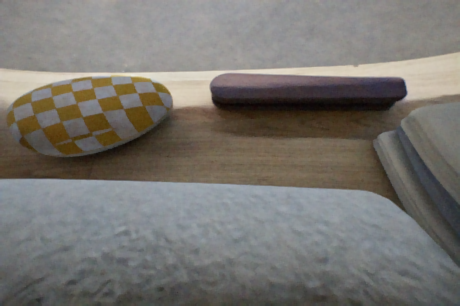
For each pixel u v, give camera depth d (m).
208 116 0.434
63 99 0.352
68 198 0.224
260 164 0.388
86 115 0.344
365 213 0.205
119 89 0.366
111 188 0.241
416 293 0.171
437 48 0.821
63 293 0.180
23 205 0.219
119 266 0.182
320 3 0.954
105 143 0.360
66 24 0.951
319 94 0.393
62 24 0.950
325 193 0.238
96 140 0.350
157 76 0.482
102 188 0.241
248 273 0.176
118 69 0.851
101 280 0.180
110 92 0.361
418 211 0.324
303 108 0.421
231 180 0.377
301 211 0.206
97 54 0.885
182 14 0.967
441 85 0.441
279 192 0.235
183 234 0.191
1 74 0.490
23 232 0.199
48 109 0.346
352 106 0.413
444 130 0.275
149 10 0.982
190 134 0.419
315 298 0.170
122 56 0.878
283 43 0.877
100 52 0.889
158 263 0.181
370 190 0.363
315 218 0.201
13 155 0.413
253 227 0.193
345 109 0.421
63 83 0.375
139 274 0.180
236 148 0.403
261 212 0.206
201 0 0.998
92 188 0.241
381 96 0.386
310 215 0.203
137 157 0.402
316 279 0.173
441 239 0.307
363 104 0.413
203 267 0.178
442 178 0.278
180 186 0.249
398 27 0.873
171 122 0.431
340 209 0.209
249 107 0.424
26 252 0.191
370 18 0.902
